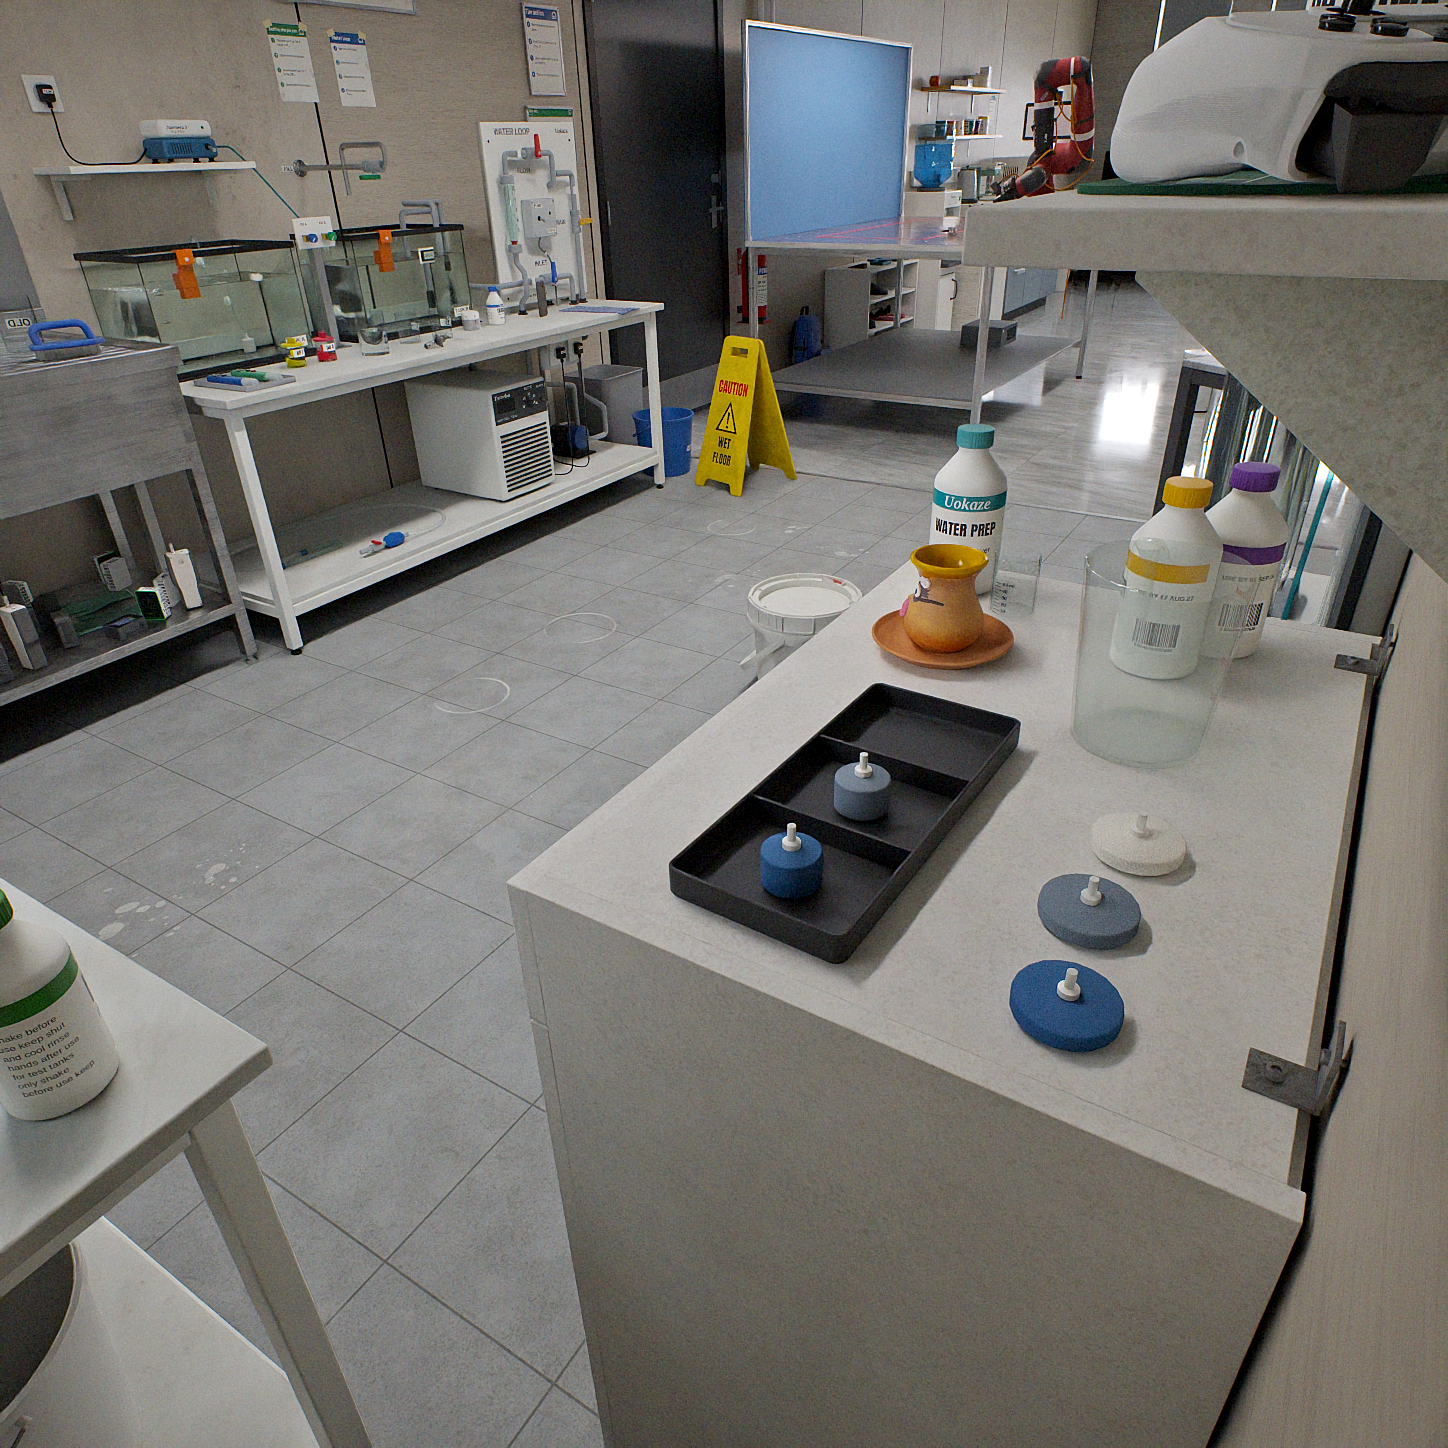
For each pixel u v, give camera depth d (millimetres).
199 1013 787
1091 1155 493
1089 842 679
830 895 640
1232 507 870
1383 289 353
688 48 4853
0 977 648
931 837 663
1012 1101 505
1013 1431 634
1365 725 845
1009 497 4188
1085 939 590
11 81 2629
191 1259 1370
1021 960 589
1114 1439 583
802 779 758
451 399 3625
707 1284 766
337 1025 1732
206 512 2745
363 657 3008
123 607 2875
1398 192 328
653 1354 877
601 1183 786
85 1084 706
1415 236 275
